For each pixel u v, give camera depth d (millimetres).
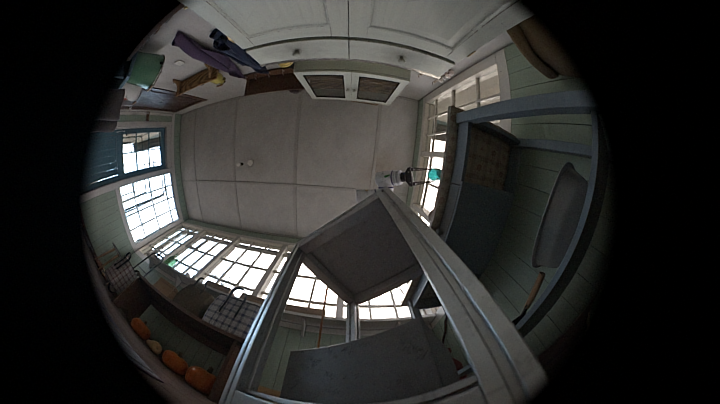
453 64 383
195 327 614
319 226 2434
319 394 111
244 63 821
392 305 1438
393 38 333
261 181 2205
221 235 2256
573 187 122
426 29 248
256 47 361
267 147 2042
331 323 1089
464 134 477
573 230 116
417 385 84
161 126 1340
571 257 95
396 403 58
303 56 480
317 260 566
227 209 2357
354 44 398
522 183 507
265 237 2381
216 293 1052
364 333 1082
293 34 322
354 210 484
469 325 76
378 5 194
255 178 2188
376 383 106
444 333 873
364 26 291
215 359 548
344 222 479
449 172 577
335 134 2002
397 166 2134
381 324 1097
